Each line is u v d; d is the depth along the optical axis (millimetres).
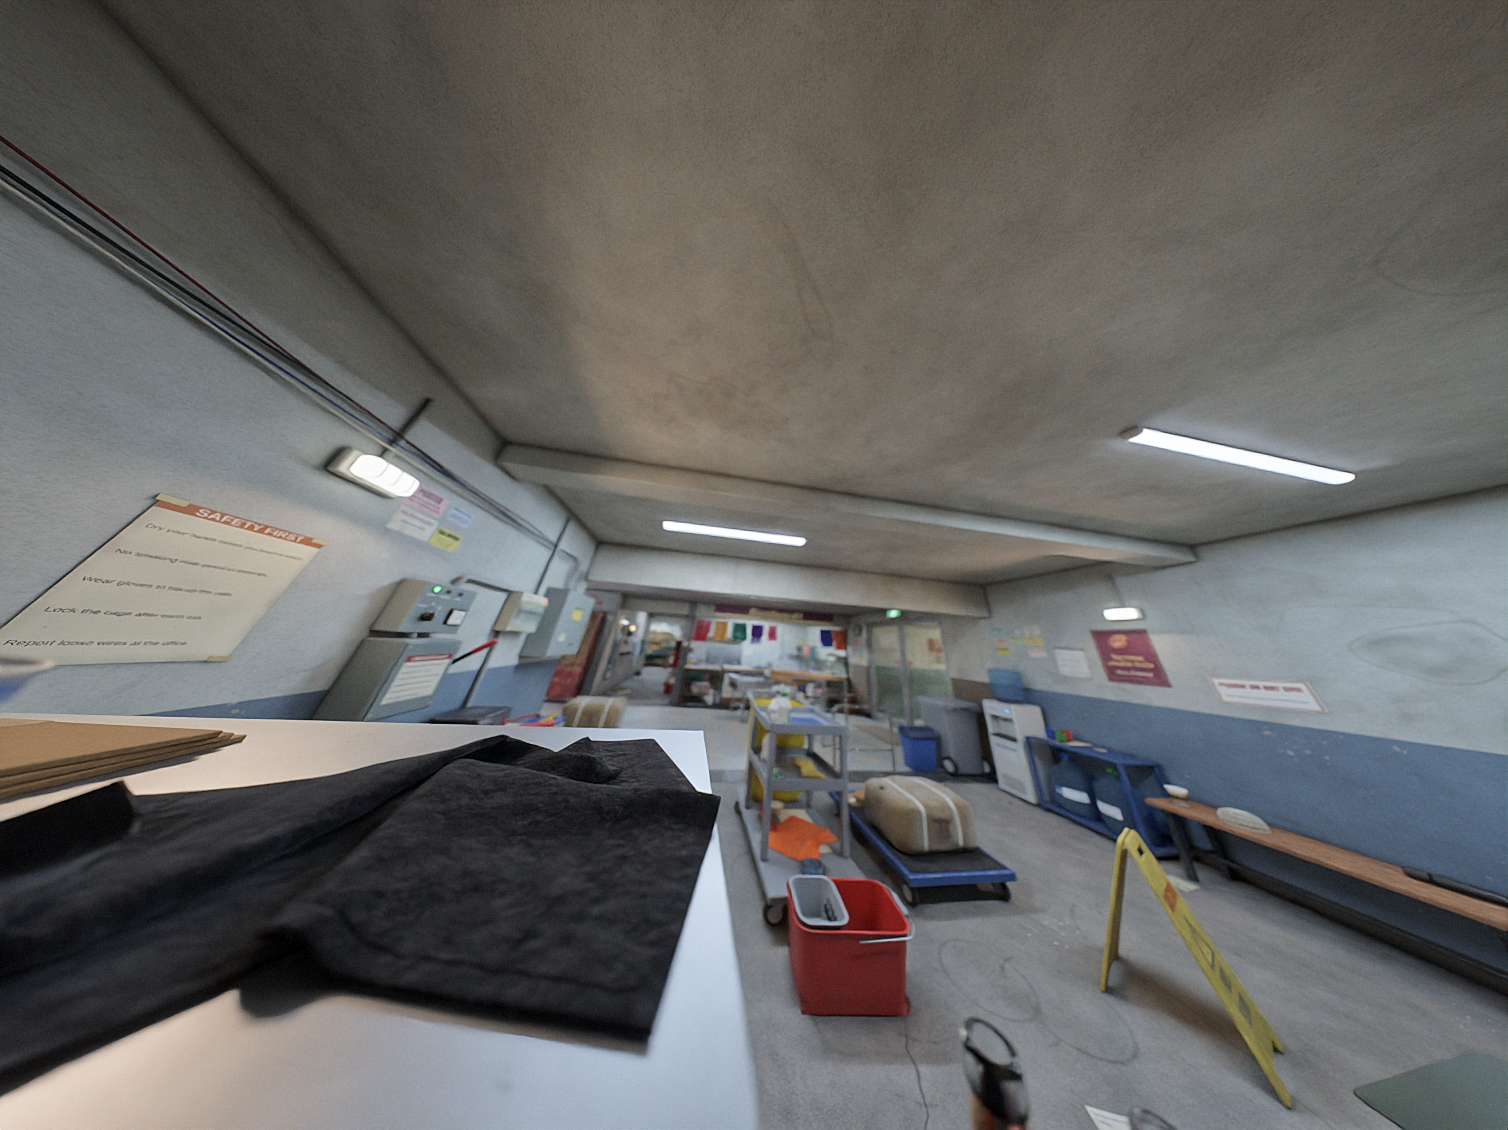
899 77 497
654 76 512
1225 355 891
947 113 527
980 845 1939
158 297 577
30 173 460
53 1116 90
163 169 558
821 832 1722
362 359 902
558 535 2267
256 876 172
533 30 480
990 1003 1047
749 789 1978
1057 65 478
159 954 131
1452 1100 876
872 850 1816
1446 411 1020
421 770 254
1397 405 1011
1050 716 2838
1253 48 455
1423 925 1348
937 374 1014
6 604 501
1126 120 522
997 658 3426
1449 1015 1112
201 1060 103
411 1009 121
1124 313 804
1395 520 1562
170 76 544
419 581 1156
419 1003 123
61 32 462
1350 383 948
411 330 989
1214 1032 1008
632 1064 109
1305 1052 970
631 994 128
